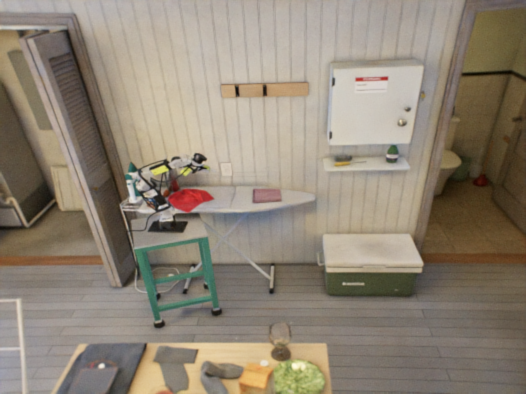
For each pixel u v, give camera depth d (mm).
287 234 3386
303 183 3102
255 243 3452
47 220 4327
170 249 3521
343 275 3062
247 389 1515
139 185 2492
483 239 3773
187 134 2909
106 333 2972
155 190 2552
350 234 3286
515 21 4018
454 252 3623
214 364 1767
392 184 3081
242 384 1507
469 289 3224
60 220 4318
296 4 2425
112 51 2613
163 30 2531
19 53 3638
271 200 2873
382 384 2544
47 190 4537
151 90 2742
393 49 2545
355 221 3286
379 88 2492
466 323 2935
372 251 3086
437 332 2872
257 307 3127
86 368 1766
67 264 3675
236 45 2562
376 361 2684
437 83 2652
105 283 3435
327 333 2891
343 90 2505
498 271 3394
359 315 3024
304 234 3379
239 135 2898
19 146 4104
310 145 2922
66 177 4380
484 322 2939
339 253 3078
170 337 2914
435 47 2532
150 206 2582
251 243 3454
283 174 3064
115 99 2786
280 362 1773
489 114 4523
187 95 2751
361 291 3157
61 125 2585
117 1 2455
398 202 3169
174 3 2447
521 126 3822
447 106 2717
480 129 4622
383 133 2653
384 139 2676
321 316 3027
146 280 2716
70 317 3122
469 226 3957
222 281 3395
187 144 2953
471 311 3029
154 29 2530
